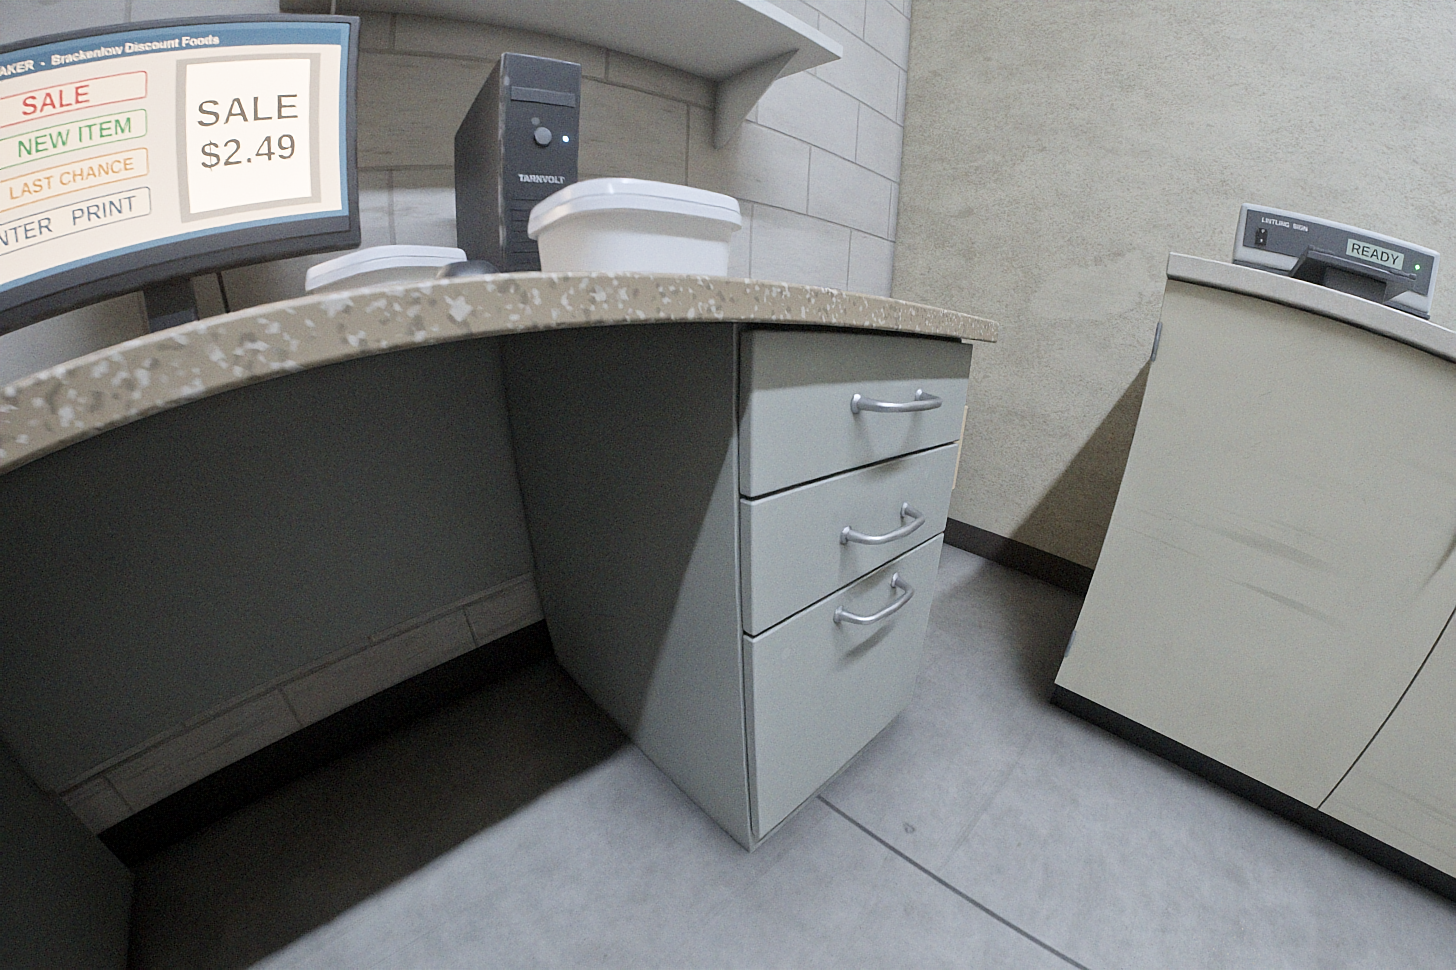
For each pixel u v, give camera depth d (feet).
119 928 0.947
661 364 1.439
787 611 1.731
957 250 4.423
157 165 0.534
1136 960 1.828
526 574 3.236
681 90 2.490
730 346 1.222
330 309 0.447
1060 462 4.633
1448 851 1.502
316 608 2.013
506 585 3.139
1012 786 2.812
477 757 2.679
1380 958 1.487
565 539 2.509
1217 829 2.438
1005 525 5.295
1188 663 2.494
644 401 1.568
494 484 2.658
